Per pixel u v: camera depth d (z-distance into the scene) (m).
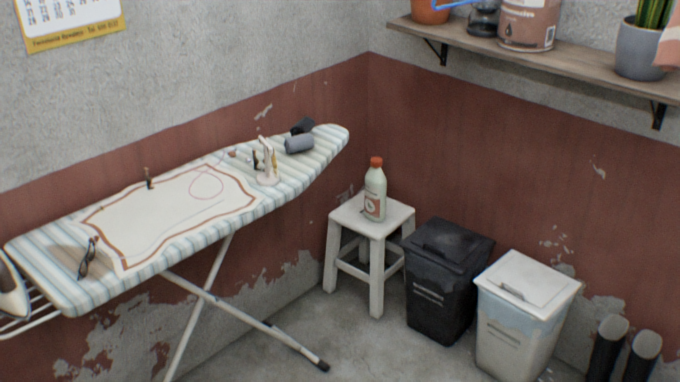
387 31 2.340
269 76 2.104
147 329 2.112
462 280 2.230
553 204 2.137
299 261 2.609
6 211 1.599
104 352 2.009
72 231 1.635
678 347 2.024
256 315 2.527
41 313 1.784
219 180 1.851
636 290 2.047
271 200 1.763
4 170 1.558
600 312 2.179
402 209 2.544
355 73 2.433
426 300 2.385
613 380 2.257
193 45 1.836
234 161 1.948
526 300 2.056
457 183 2.397
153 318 2.114
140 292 2.029
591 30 1.814
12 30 1.453
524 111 2.072
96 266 1.513
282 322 2.560
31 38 1.487
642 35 1.542
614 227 2.012
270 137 2.085
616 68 1.647
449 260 2.237
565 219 2.127
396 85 2.415
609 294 2.125
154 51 1.748
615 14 1.751
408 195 2.609
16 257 1.544
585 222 2.078
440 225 2.413
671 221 1.874
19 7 1.442
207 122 1.978
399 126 2.489
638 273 2.018
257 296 2.487
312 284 2.742
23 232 1.655
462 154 2.325
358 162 2.663
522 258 2.248
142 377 2.177
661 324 2.033
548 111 2.011
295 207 2.459
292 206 2.443
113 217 1.688
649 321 2.059
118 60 1.677
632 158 1.880
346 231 2.788
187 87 1.874
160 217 1.688
